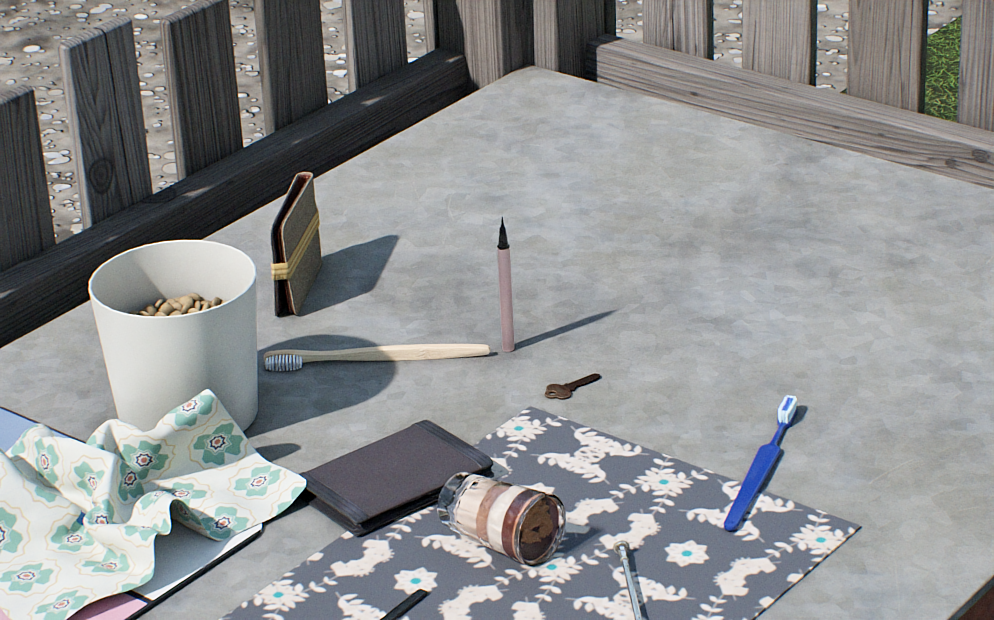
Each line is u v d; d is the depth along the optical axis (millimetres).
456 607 1844
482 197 2434
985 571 1859
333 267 2321
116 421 1978
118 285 2079
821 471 1986
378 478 1972
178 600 1870
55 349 2209
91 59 2332
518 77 2679
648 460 2007
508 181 2462
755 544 1898
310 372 2155
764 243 2326
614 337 2185
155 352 1996
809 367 2127
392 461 1993
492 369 2146
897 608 1824
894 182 2424
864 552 1887
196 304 2093
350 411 2096
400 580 1877
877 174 2441
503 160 2503
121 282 2081
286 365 2155
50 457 1973
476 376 2137
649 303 2236
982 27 2446
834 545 1893
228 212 2479
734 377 2118
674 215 2383
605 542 1909
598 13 2720
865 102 2556
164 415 2030
